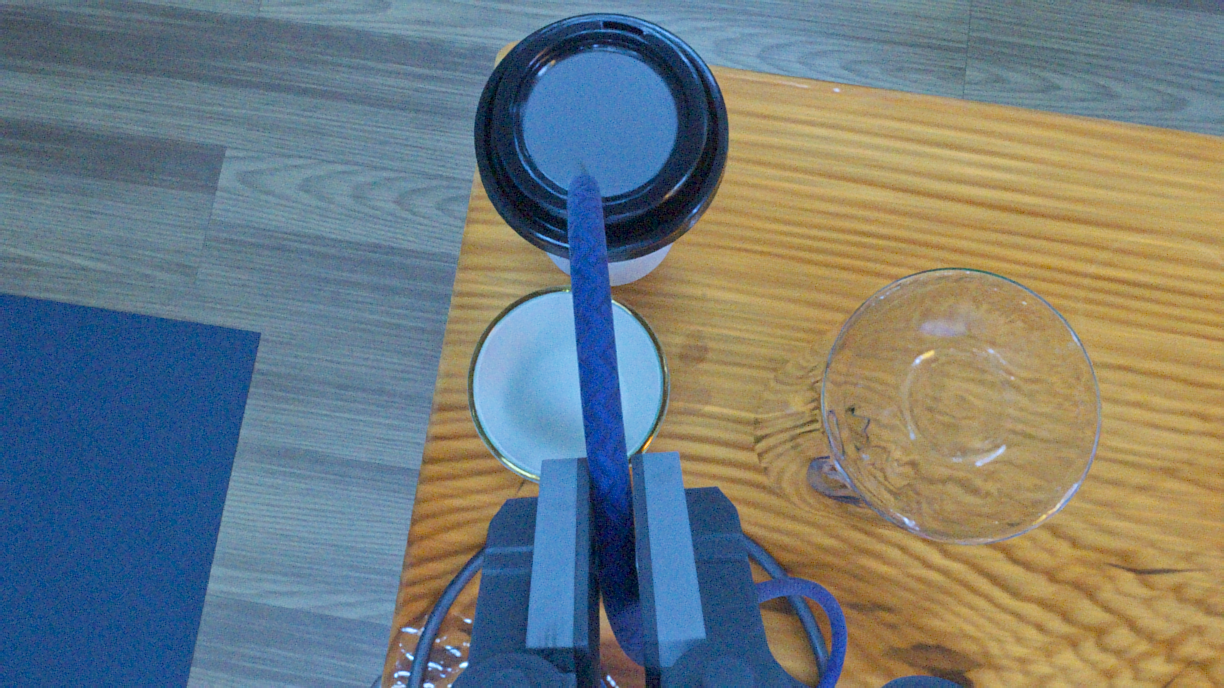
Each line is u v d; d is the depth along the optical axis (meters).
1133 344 0.371
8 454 1.097
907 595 0.357
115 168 1.157
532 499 0.122
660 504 0.113
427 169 1.147
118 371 1.111
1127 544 0.358
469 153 1.149
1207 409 0.366
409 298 1.119
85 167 1.158
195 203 1.147
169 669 1.051
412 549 0.365
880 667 0.353
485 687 0.086
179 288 1.129
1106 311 0.374
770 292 0.378
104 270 1.135
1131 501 0.361
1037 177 0.384
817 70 1.156
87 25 1.191
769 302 0.377
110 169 1.157
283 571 1.068
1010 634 0.353
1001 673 0.351
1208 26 1.154
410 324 1.114
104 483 1.089
